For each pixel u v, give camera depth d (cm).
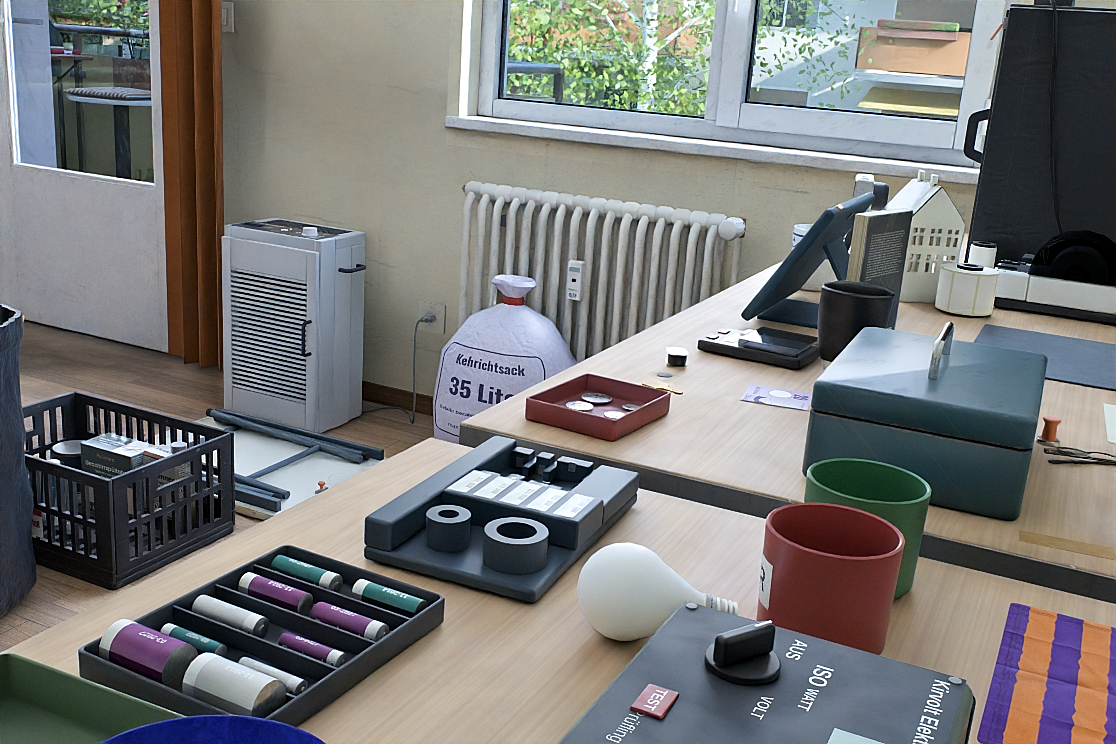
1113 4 240.2
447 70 314.1
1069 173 190.5
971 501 93.9
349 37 325.8
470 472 86.7
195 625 67.1
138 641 61.4
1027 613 77.7
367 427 327.8
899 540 69.8
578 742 50.1
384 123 327.0
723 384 126.3
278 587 70.5
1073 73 186.9
